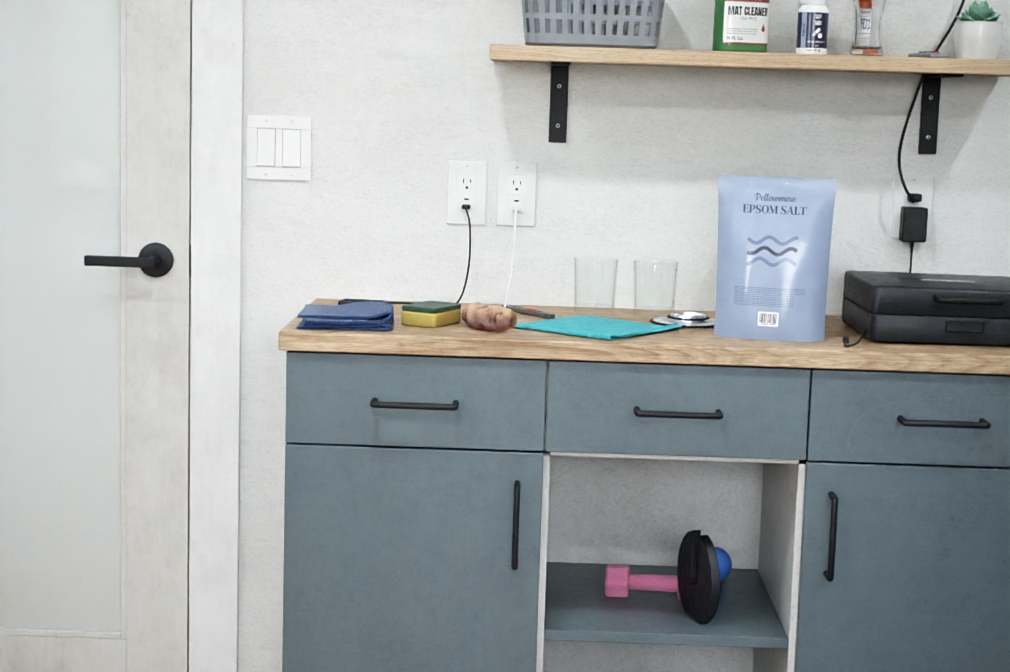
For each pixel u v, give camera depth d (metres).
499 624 2.784
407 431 2.743
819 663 2.780
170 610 3.250
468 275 3.149
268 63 3.104
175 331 3.176
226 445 3.186
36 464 3.232
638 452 2.739
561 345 2.708
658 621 2.866
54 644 3.265
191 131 3.124
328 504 2.763
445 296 3.155
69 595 3.266
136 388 3.192
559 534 3.204
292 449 2.751
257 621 3.249
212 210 3.126
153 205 3.144
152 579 3.242
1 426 3.223
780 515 2.939
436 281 3.151
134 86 3.115
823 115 3.094
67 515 3.244
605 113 3.102
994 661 2.773
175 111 3.119
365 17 3.088
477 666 2.794
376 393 2.736
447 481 2.753
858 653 2.777
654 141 3.107
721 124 3.100
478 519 2.760
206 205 3.125
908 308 2.775
